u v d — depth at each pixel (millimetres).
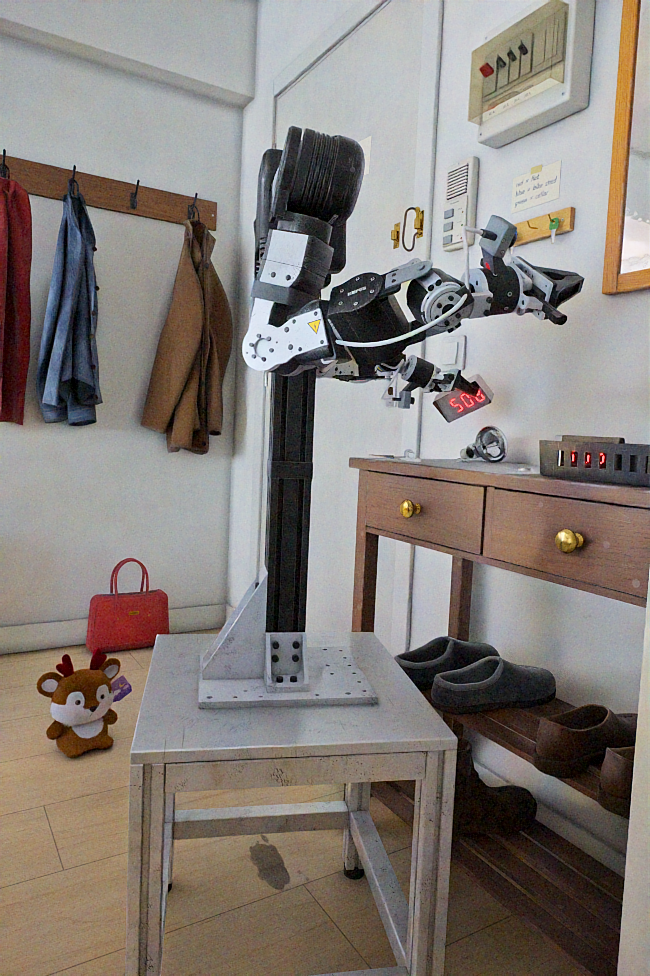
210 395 2578
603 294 1283
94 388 2374
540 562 990
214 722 875
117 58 2371
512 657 1481
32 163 2322
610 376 1270
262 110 2560
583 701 1323
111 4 2321
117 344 2536
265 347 845
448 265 1659
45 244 2380
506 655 1496
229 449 2805
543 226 1386
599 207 1290
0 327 2222
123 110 2475
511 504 1039
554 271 833
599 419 1291
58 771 1638
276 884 1267
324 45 2137
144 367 2595
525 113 1369
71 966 1059
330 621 2139
